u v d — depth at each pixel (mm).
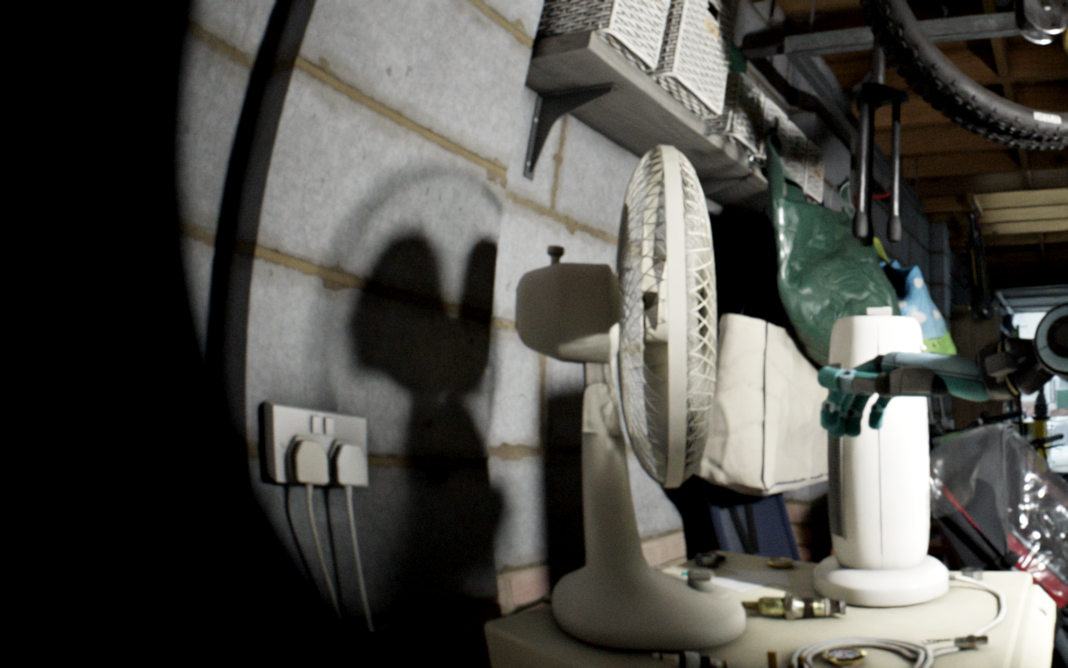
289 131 508
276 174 485
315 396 497
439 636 558
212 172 438
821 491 2125
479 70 867
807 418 1517
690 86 1231
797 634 626
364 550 496
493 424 914
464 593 640
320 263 544
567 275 653
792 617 672
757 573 866
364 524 512
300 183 523
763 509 1673
